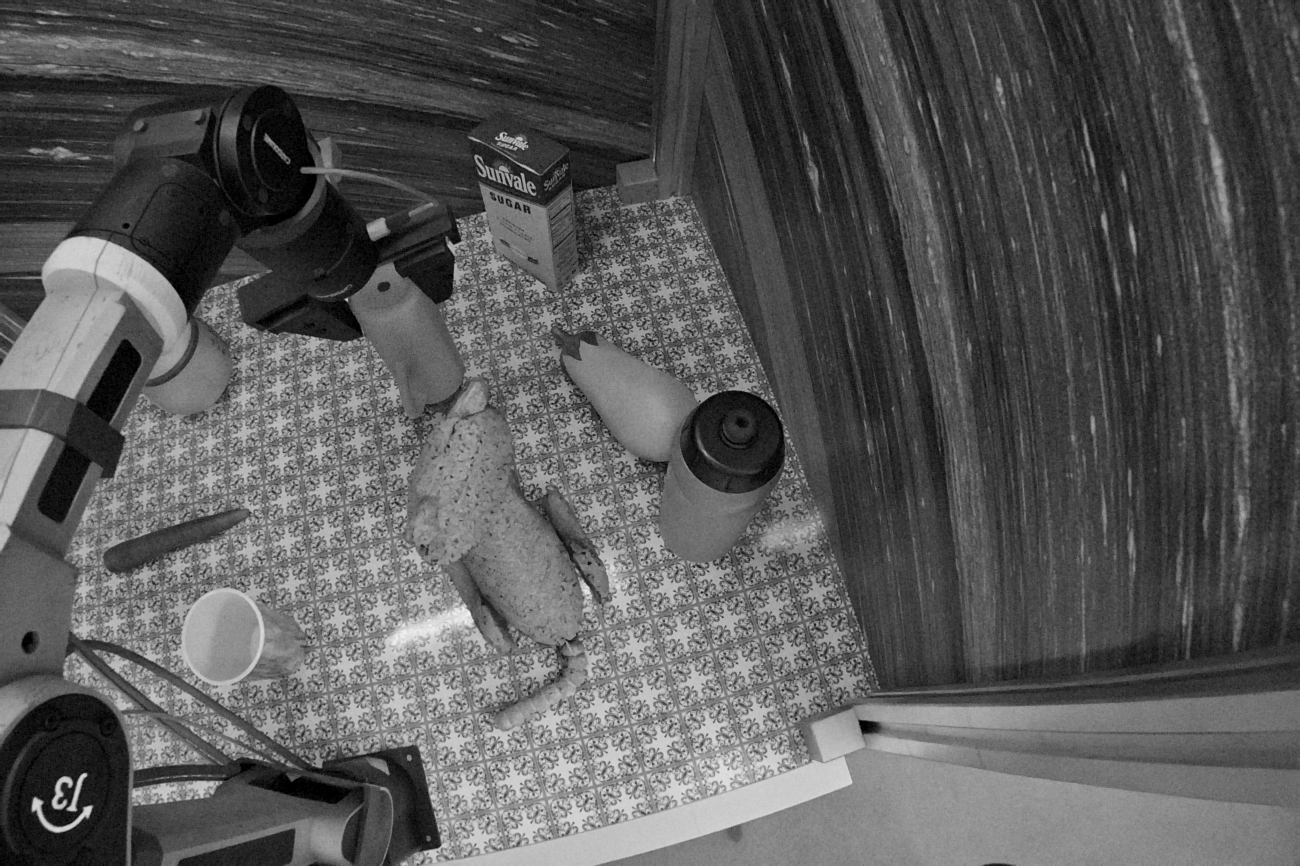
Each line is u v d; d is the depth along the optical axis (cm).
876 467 44.9
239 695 50.0
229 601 46.9
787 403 59.9
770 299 57.4
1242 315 15.7
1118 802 106.8
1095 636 25.3
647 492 58.9
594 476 59.3
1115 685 22.6
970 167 27.0
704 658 53.1
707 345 65.1
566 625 48.6
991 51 23.1
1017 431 28.7
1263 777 13.3
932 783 110.2
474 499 36.4
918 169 31.0
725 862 104.7
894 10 28.2
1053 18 19.3
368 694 50.9
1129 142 18.1
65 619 15.3
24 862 11.0
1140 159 17.9
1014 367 27.9
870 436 44.8
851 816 108.0
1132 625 22.9
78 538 54.7
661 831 47.6
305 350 63.9
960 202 28.5
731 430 36.7
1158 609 21.4
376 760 46.0
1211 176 15.5
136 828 18.7
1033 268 25.0
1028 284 25.5
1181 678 18.9
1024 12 20.5
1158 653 21.5
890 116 31.8
